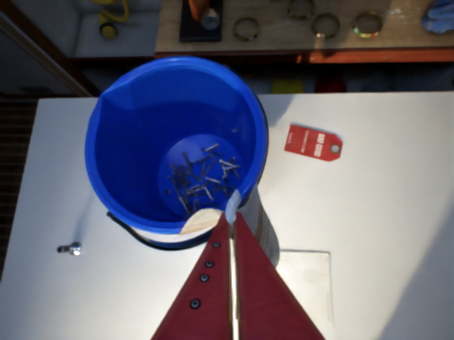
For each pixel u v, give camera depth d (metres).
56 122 0.718
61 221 0.652
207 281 0.120
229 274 0.124
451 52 0.637
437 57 0.656
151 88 0.461
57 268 0.626
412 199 0.593
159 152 0.631
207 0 0.655
